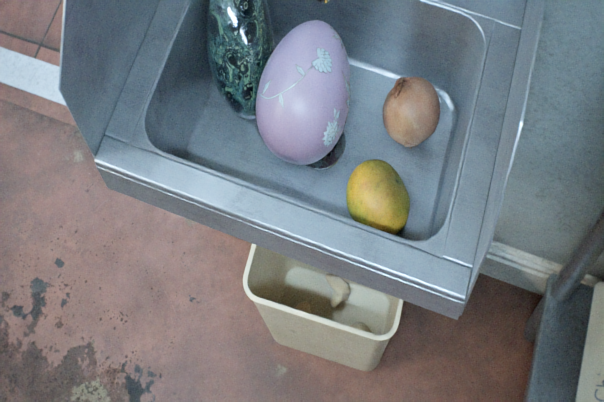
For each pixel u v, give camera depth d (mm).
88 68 776
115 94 854
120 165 833
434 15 899
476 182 803
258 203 808
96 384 1622
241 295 1677
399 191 881
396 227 880
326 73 883
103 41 794
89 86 788
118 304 1684
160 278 1701
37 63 1921
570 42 1003
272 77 891
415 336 1624
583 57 1016
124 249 1730
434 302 796
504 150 717
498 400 1565
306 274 1682
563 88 1086
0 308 1694
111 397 1611
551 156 1235
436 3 886
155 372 1626
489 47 861
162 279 1700
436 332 1624
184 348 1642
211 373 1619
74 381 1627
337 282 1627
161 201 857
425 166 956
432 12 897
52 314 1684
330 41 901
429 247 781
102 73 810
